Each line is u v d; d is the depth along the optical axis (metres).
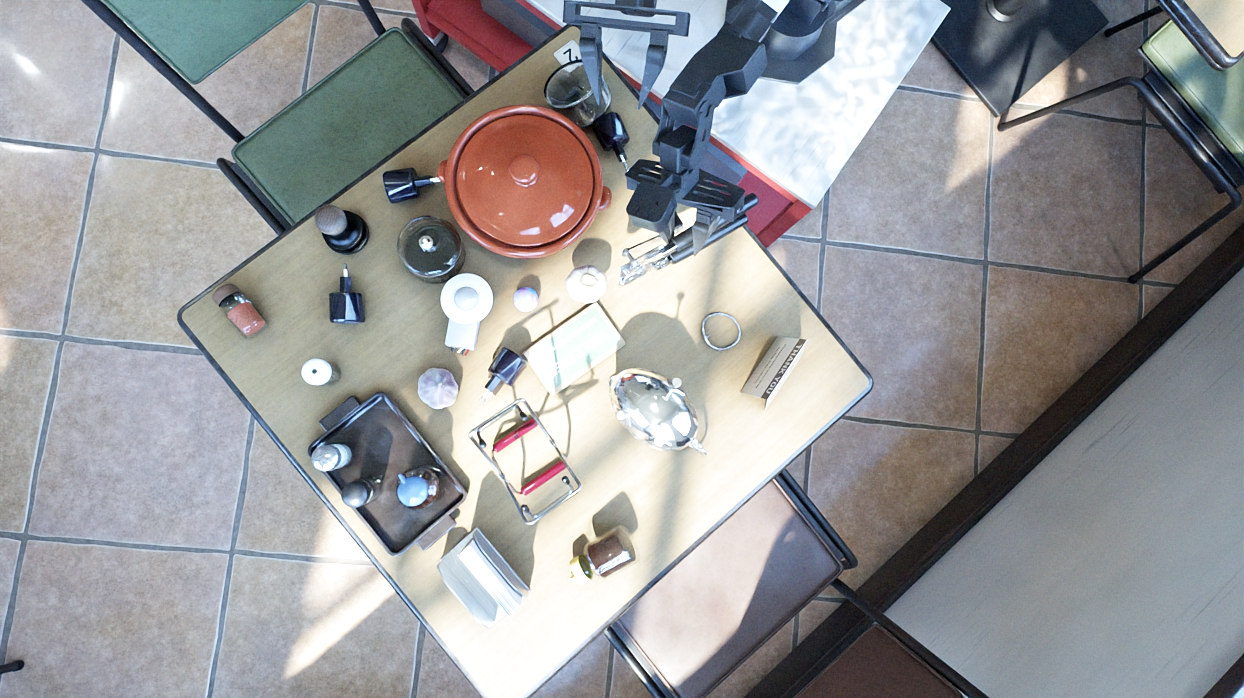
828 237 1.904
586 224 1.014
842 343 1.131
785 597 1.333
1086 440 1.690
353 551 1.708
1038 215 1.971
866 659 1.164
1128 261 1.985
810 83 1.304
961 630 1.424
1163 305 1.949
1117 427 1.643
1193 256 2.006
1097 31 2.019
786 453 1.104
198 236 1.743
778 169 1.282
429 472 0.991
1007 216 1.962
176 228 1.740
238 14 1.156
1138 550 1.266
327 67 1.815
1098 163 2.005
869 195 1.927
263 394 1.036
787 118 1.293
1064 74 2.022
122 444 1.680
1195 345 1.704
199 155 1.762
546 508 0.908
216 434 1.703
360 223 1.044
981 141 1.976
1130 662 1.080
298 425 1.037
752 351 1.114
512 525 1.053
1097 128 2.016
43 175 1.721
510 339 1.079
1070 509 1.507
